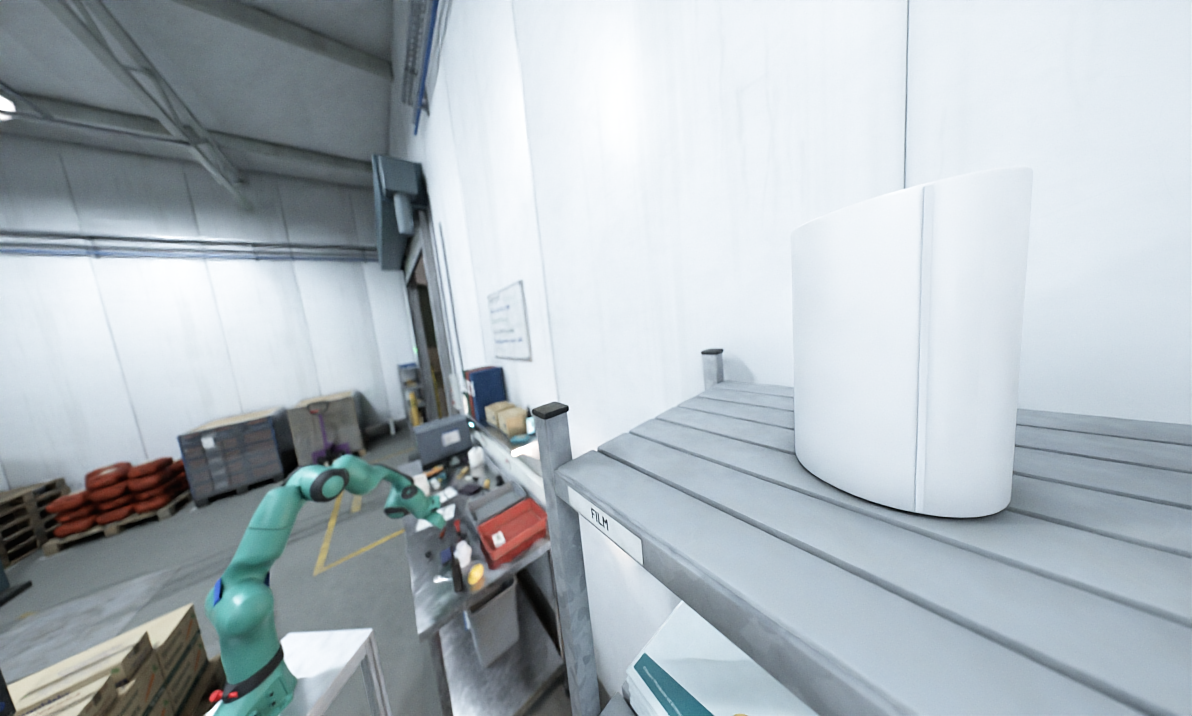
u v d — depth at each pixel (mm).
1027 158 339
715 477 291
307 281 6069
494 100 1466
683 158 687
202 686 1738
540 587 2016
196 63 3490
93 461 4538
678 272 744
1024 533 186
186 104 4003
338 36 3404
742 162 586
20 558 3716
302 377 6047
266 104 4170
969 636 138
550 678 1535
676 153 700
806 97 491
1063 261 331
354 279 6567
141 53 3082
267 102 4140
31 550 3870
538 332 1451
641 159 786
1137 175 293
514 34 1218
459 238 2375
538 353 1487
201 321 5190
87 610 2674
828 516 222
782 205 541
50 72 3373
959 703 117
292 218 5908
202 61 3477
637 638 1142
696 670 398
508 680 1540
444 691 1190
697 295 710
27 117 3049
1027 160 340
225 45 3338
